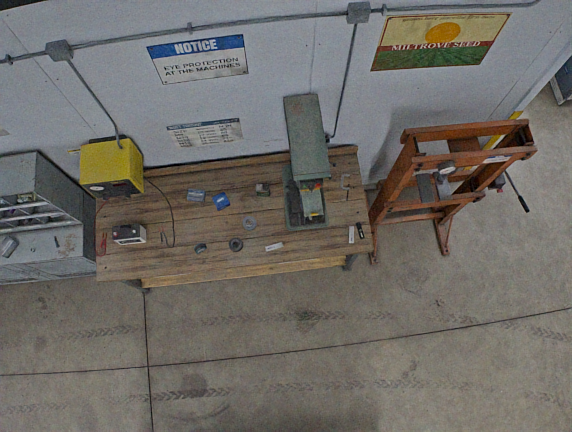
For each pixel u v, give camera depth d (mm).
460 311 3679
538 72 2420
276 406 3485
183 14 1735
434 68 2308
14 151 2577
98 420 3451
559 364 3533
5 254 2979
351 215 2986
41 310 3707
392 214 3924
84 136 2543
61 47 1737
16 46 1734
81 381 3540
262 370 3566
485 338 3612
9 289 3759
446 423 3425
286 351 3607
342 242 2935
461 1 1821
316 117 2320
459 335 3623
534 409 3434
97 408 3479
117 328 3665
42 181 2560
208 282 3771
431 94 2566
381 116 2765
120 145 2496
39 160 2544
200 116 2516
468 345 3598
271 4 1746
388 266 3795
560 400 3447
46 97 2119
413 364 3564
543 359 3549
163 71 2069
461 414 3442
